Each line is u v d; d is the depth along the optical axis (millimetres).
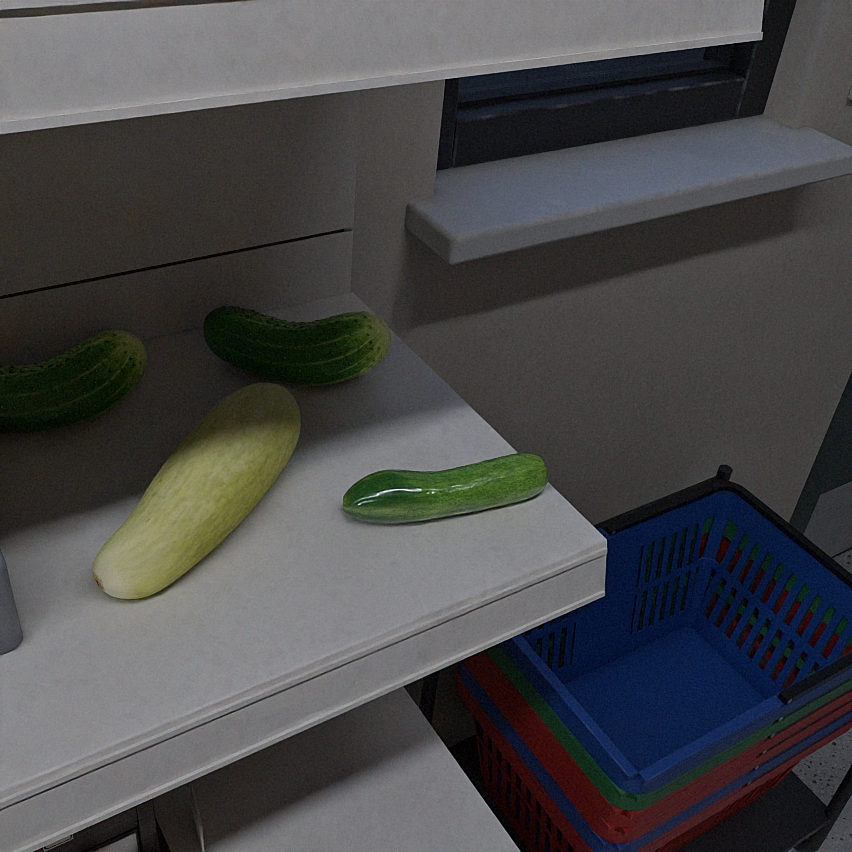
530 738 1163
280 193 781
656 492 1489
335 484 671
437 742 963
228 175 748
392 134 885
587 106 1050
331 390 755
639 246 1151
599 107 1060
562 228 950
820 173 1121
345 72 352
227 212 765
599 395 1274
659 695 1384
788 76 1167
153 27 313
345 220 828
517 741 1192
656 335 1267
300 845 869
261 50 333
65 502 635
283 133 753
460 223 907
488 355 1118
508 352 1133
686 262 1215
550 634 1335
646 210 1000
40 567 590
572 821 1130
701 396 1406
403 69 363
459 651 613
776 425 1573
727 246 1242
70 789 497
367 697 582
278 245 807
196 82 326
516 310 1101
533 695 1131
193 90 326
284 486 665
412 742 961
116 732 507
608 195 984
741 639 1430
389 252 959
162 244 751
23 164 664
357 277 955
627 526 1314
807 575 1313
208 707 525
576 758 1087
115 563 553
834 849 1529
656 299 1225
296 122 754
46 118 303
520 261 1061
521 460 659
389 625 578
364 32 350
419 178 928
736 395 1456
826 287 1421
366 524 643
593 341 1205
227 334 734
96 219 712
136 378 696
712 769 1099
